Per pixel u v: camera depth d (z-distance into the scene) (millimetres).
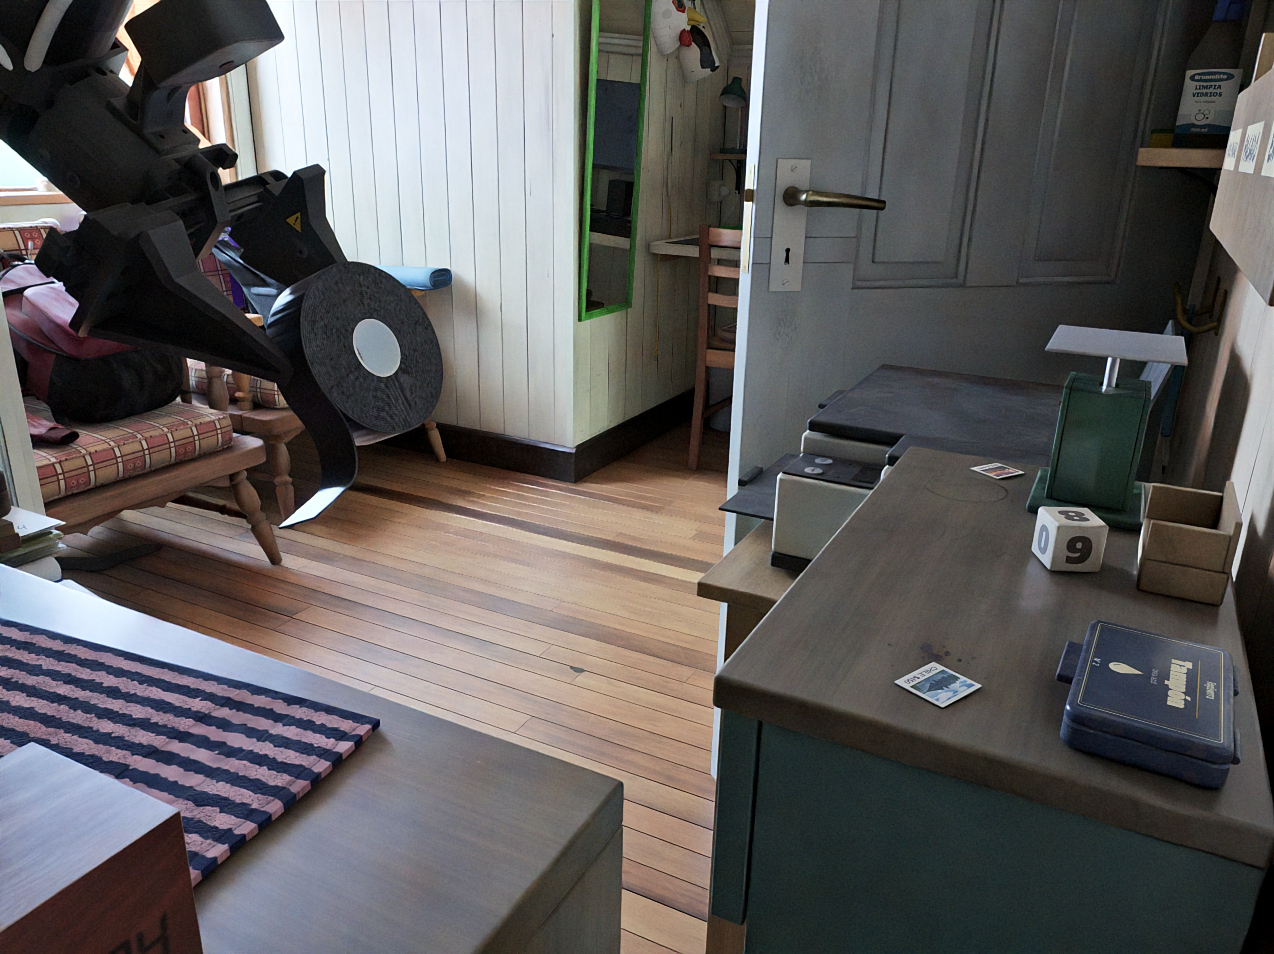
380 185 3083
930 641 474
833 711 415
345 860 404
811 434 996
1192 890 369
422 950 360
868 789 423
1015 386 1154
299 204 479
